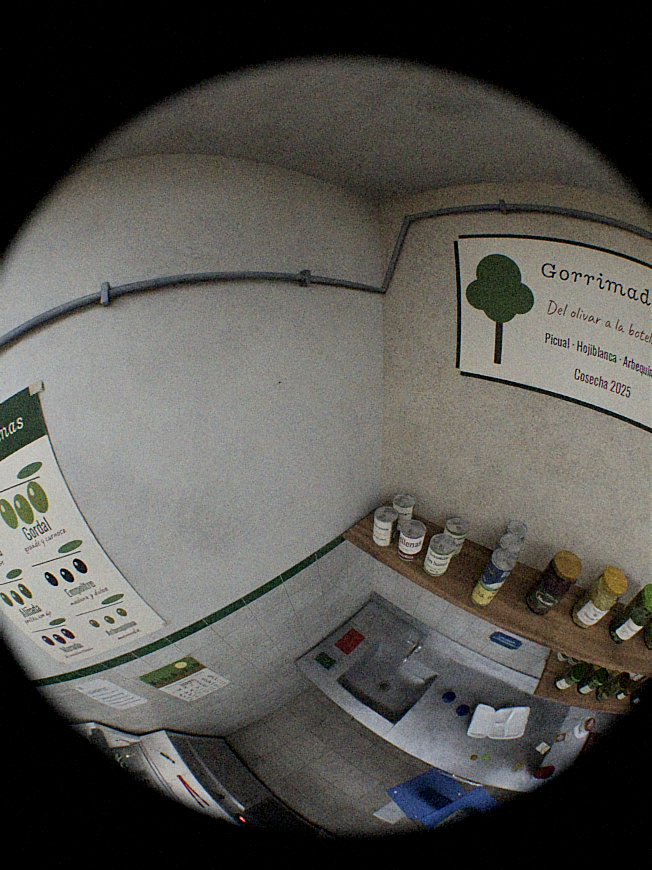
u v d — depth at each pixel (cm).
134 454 33.7
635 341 20.9
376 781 45.2
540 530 53.0
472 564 63.2
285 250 41.9
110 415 28.6
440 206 41.2
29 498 15.6
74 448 23.9
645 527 24.8
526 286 37.5
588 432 37.7
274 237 38.7
